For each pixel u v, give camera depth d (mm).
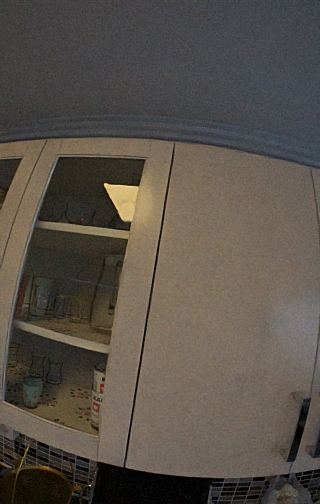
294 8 299
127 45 507
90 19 415
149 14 401
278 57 454
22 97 715
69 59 555
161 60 554
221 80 594
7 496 319
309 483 468
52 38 467
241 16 365
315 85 499
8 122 867
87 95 724
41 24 411
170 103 737
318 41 358
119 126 840
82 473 533
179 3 361
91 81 655
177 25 427
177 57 536
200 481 490
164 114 799
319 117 616
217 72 566
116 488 485
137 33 464
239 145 813
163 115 805
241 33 415
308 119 645
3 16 357
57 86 673
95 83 665
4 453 544
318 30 329
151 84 657
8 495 323
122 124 834
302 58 429
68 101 755
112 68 598
